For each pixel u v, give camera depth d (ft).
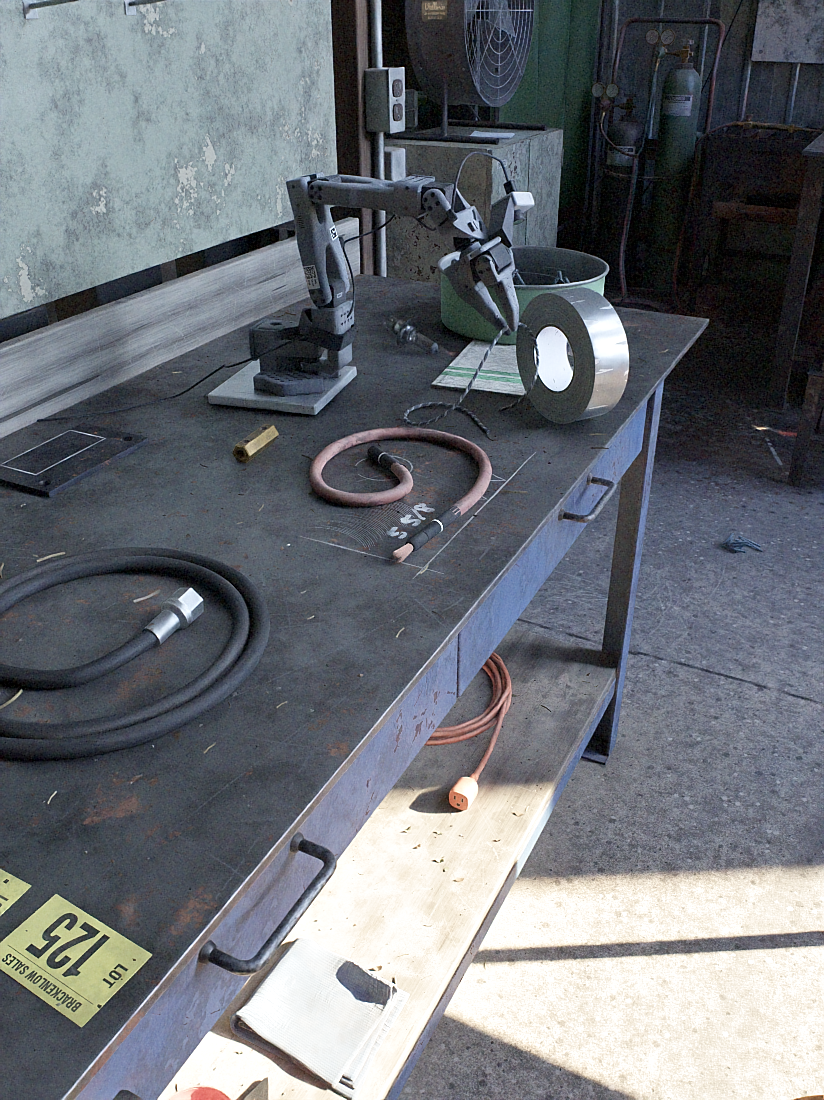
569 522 3.968
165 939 1.639
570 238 17.350
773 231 15.666
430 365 4.209
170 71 3.969
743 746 6.154
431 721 3.014
